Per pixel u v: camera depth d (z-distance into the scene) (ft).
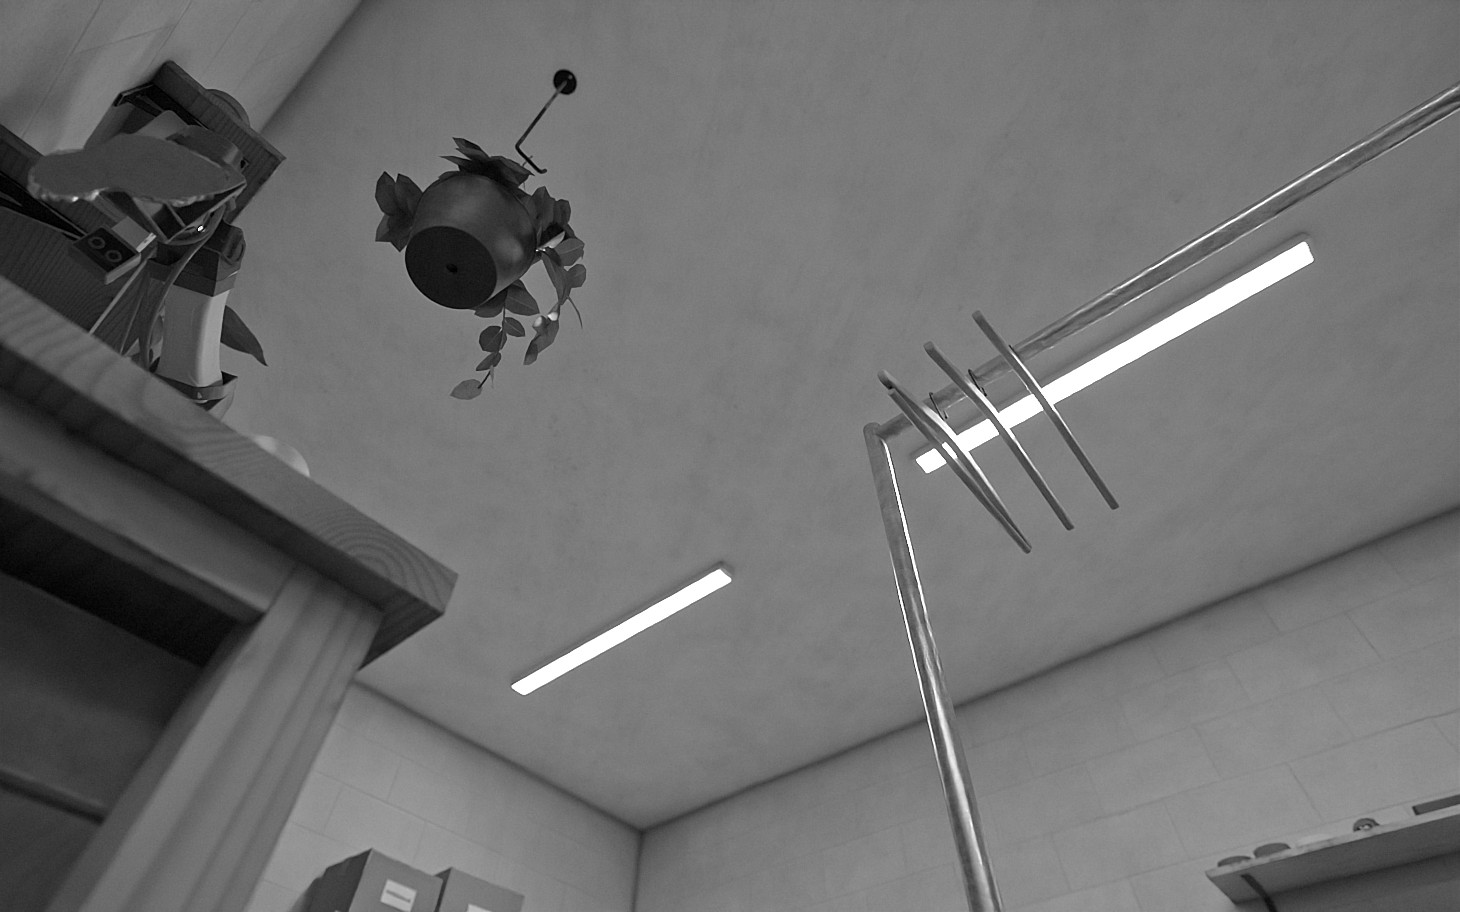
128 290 4.210
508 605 9.772
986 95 5.884
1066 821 9.071
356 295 7.051
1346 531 8.697
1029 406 7.513
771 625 9.928
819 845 11.059
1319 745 7.922
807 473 8.300
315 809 9.581
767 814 12.015
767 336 7.245
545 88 5.909
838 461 8.187
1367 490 8.309
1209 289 6.797
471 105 5.996
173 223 2.416
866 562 9.157
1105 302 3.600
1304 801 7.716
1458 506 8.430
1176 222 6.483
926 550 9.011
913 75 5.805
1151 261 6.706
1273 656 8.719
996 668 10.417
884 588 9.441
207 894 1.252
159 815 1.257
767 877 11.297
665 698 11.001
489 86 5.907
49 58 2.652
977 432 7.724
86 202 2.815
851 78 5.825
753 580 9.393
